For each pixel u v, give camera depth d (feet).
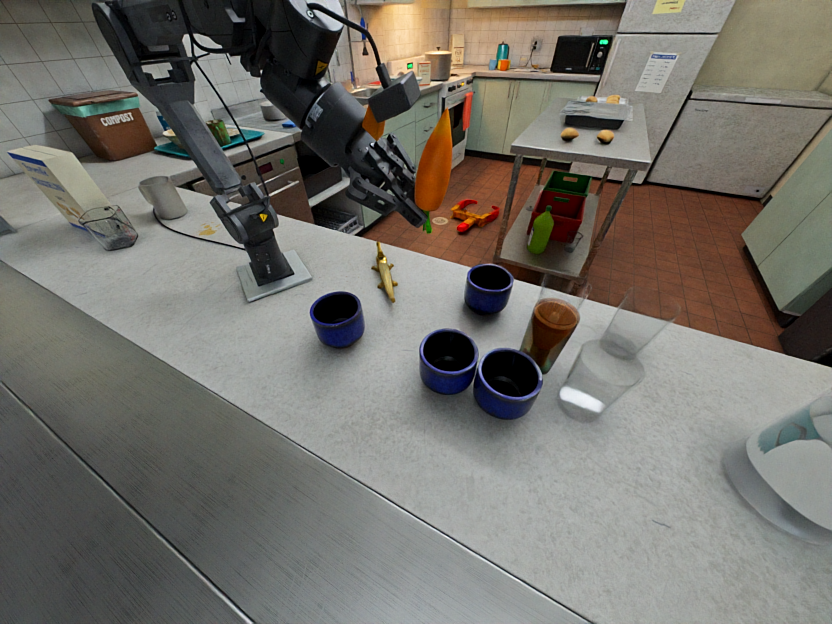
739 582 0.976
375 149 1.187
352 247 2.474
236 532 1.095
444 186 1.196
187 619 0.934
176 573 1.014
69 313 1.952
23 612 0.947
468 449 1.298
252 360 1.657
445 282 2.126
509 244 6.597
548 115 6.122
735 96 8.593
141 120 4.248
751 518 1.101
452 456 1.278
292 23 0.816
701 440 1.309
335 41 0.890
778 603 0.938
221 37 0.969
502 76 10.784
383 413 1.423
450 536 1.082
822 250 5.222
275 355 1.680
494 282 1.937
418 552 1.047
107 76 4.311
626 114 5.343
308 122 1.091
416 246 8.118
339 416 1.415
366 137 1.180
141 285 2.153
